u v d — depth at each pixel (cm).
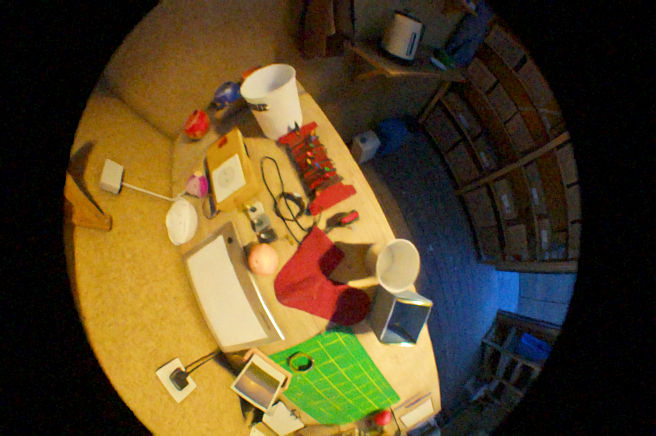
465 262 114.7
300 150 34.2
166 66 12.4
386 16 24.0
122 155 12.1
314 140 34.4
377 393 25.9
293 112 30.4
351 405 25.4
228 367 27.0
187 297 28.8
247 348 27.5
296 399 26.3
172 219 25.9
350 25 22.0
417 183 127.0
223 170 29.3
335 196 32.5
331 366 28.3
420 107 112.1
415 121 108.8
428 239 119.8
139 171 20.3
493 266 110.5
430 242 119.4
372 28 31.6
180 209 27.1
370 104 89.6
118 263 9.4
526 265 38.3
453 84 77.4
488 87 33.8
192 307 28.8
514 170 56.3
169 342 15.0
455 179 127.3
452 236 119.2
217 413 11.1
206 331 28.8
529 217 43.4
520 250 48.8
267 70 24.3
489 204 82.3
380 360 28.4
